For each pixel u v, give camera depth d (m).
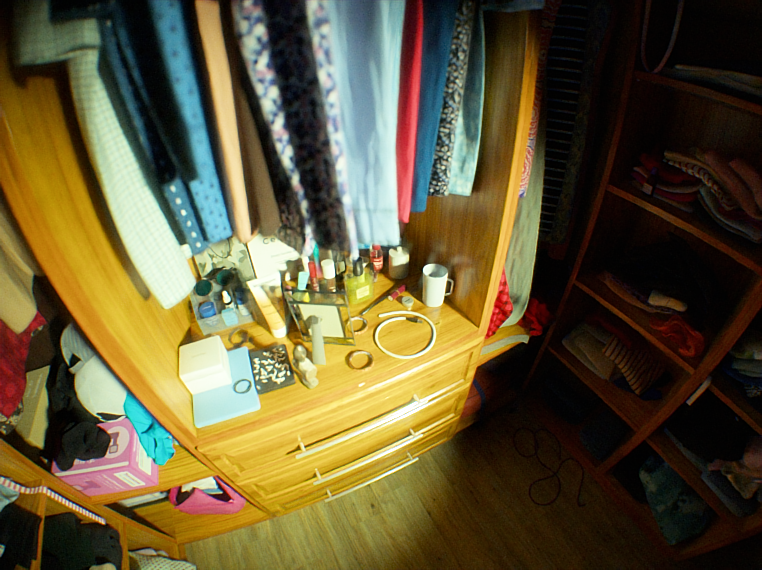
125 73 0.292
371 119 0.402
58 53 0.220
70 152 0.356
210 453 0.611
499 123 0.591
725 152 0.681
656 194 0.753
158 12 0.218
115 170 0.371
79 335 0.600
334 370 0.768
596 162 0.958
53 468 0.496
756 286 0.486
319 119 0.399
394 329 0.880
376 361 0.791
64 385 0.668
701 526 0.667
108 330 0.390
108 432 0.617
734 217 0.557
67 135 0.347
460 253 0.857
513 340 1.069
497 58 0.530
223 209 0.499
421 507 1.116
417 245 1.068
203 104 0.418
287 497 0.903
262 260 1.004
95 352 0.619
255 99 0.409
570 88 0.741
